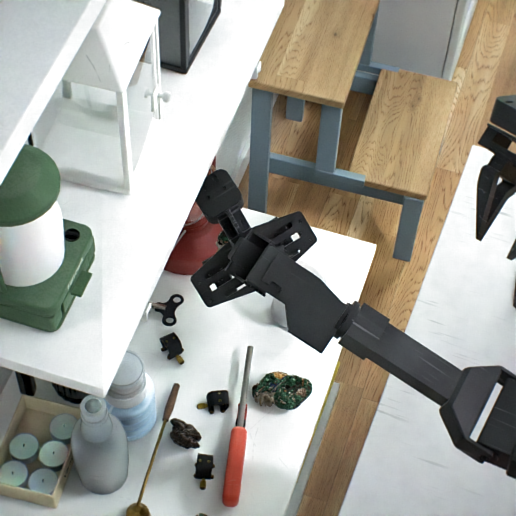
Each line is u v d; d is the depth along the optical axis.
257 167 2.677
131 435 1.642
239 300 1.790
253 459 1.650
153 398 1.619
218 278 1.470
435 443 1.828
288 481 1.634
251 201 2.777
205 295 1.470
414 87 2.768
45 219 1.182
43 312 1.234
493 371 1.380
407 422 1.846
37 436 1.658
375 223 2.849
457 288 1.983
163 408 1.689
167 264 1.798
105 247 1.326
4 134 0.699
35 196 1.152
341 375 2.622
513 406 1.364
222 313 1.777
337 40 2.522
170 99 1.446
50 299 1.235
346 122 3.017
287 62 2.485
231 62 1.481
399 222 2.690
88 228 1.285
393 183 2.614
